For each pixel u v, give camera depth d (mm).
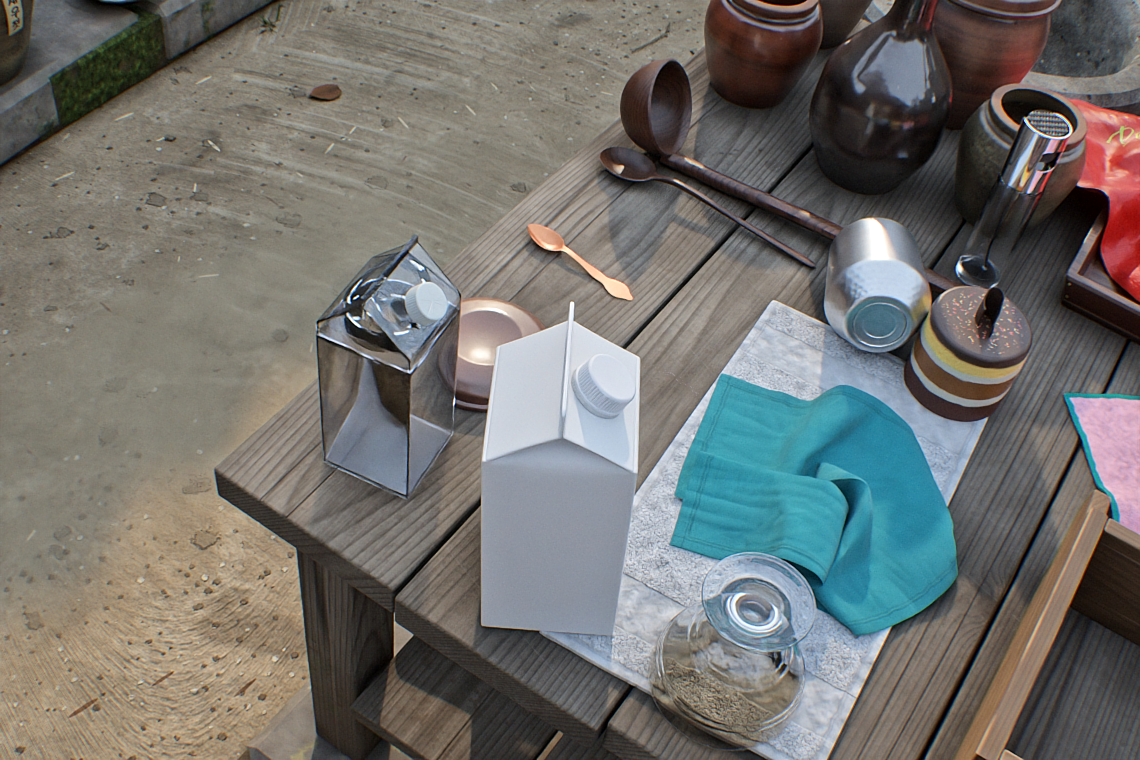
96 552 1532
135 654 1449
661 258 1112
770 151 1234
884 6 1525
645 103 1135
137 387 1710
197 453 1650
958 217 1204
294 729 1289
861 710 841
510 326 1007
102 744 1371
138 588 1507
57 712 1388
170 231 1917
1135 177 1212
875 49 1108
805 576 883
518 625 844
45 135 2015
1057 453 1016
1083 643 897
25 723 1374
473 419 968
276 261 1901
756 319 1077
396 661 1156
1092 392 1068
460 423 963
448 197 2042
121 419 1671
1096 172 1211
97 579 1508
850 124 1134
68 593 1490
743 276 1110
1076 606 911
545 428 710
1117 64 1637
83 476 1603
